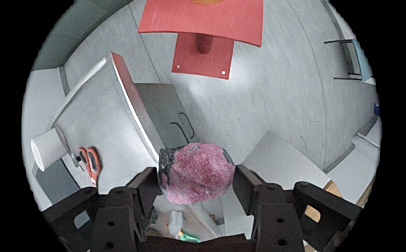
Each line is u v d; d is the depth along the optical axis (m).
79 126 0.224
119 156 0.244
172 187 0.082
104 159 0.248
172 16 0.264
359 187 0.635
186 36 0.880
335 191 0.406
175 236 0.228
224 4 0.249
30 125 0.418
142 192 0.065
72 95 0.195
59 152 0.211
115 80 0.190
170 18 0.265
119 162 0.248
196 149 0.084
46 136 0.173
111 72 0.185
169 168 0.083
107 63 0.180
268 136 1.069
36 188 0.331
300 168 0.604
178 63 0.951
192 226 0.313
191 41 0.894
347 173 0.944
